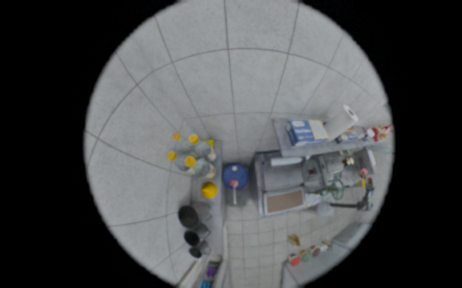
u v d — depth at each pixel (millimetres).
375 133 368
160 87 249
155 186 229
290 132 399
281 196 693
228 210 1436
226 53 199
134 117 161
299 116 472
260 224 1288
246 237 1176
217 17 97
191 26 106
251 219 1345
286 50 178
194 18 87
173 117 362
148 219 154
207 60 213
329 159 774
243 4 67
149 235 127
